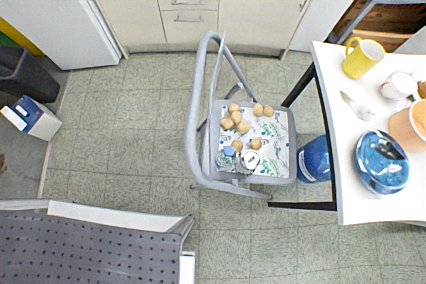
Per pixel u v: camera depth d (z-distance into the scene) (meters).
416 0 0.964
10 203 0.663
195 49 1.410
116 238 0.394
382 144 0.436
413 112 0.474
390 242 1.057
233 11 0.993
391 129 0.466
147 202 1.112
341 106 0.492
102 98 1.297
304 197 1.140
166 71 1.366
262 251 1.047
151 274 0.374
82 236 0.394
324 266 1.016
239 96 1.320
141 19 1.036
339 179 0.441
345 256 1.032
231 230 1.081
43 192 1.094
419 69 0.523
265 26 1.087
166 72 1.363
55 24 0.917
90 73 1.360
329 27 1.161
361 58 0.449
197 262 1.023
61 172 1.138
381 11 1.193
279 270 1.013
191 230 1.075
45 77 1.144
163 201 1.117
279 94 1.336
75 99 1.294
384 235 1.069
